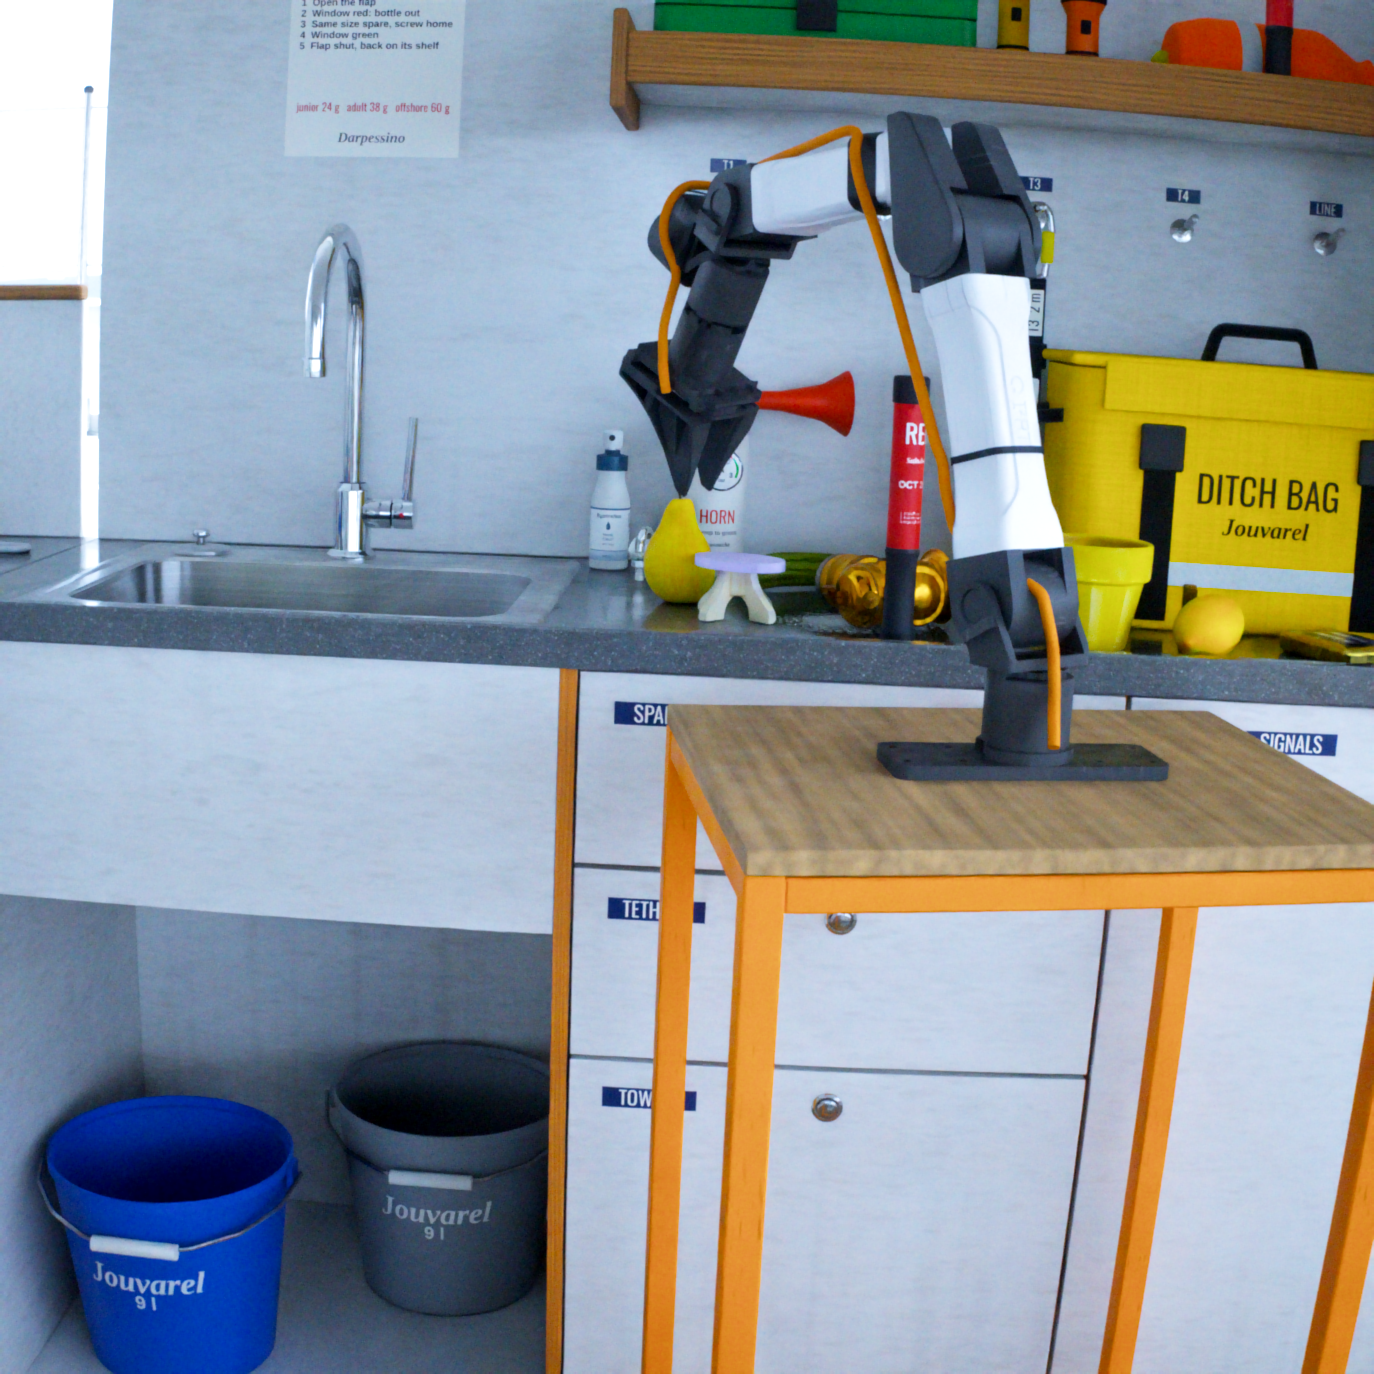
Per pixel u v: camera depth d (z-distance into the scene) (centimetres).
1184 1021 153.5
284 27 196.6
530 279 201.3
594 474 205.1
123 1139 193.8
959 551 127.2
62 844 159.9
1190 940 151.8
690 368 153.8
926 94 173.0
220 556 195.8
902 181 127.0
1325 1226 163.4
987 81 172.5
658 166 198.5
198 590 194.7
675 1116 148.8
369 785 157.9
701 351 152.7
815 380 202.4
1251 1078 160.7
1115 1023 160.0
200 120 198.8
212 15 196.5
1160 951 153.4
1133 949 158.6
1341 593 173.2
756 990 107.6
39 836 159.9
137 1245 171.3
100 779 158.6
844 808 115.9
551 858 158.6
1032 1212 163.7
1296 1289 164.7
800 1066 162.7
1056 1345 166.4
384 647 154.3
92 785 158.8
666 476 204.9
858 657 153.2
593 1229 165.3
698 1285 166.1
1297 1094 160.9
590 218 199.8
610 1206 164.8
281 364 203.8
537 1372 188.8
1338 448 170.8
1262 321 199.5
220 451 205.9
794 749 131.1
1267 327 176.0
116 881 160.4
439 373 203.5
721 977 160.2
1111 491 173.1
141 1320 176.1
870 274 200.0
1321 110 171.7
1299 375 169.0
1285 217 197.1
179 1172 197.0
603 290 201.3
